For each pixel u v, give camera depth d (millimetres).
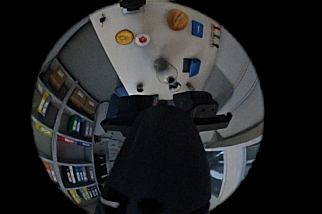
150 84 501
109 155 1772
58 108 546
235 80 166
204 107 51
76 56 441
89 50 488
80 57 502
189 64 340
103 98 1486
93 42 406
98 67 809
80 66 636
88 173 669
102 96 1421
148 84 499
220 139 396
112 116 731
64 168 272
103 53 634
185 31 147
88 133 1047
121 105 83
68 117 802
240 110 178
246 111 122
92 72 843
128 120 81
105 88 1245
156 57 315
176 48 258
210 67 336
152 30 167
